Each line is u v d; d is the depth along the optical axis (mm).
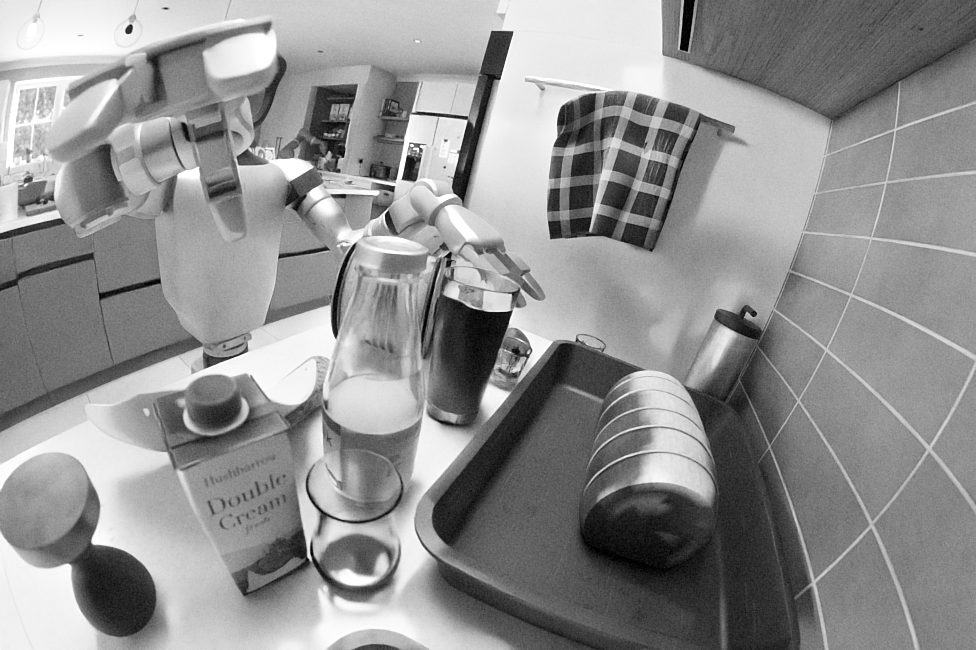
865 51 152
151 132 174
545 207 571
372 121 4235
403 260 186
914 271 158
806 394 296
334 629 158
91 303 1003
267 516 149
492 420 288
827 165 340
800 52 230
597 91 436
